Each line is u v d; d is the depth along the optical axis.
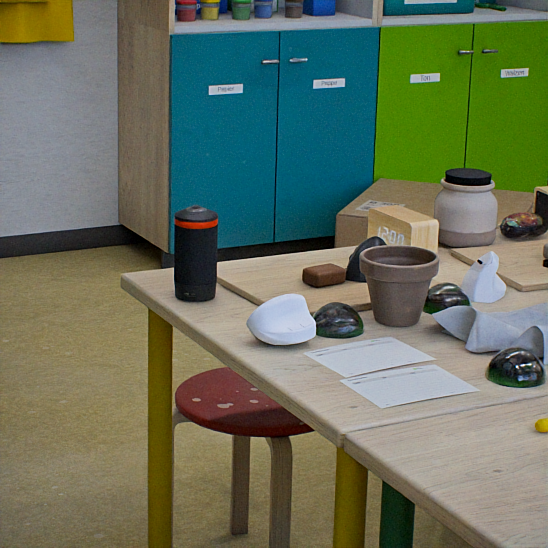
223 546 2.662
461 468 1.583
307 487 2.917
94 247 4.598
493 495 1.519
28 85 4.359
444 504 1.498
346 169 4.470
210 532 2.715
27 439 3.115
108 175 4.561
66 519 2.751
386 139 4.510
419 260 2.089
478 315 1.954
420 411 1.741
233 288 2.186
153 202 4.332
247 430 2.327
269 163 4.335
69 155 4.481
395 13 4.492
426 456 1.612
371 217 2.435
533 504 1.500
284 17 4.384
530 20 4.673
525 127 4.754
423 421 1.711
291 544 2.676
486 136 4.689
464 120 4.631
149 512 2.353
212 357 3.645
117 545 2.655
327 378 1.842
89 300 4.073
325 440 3.152
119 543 2.662
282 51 4.256
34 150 4.423
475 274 2.184
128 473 2.960
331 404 1.756
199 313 2.085
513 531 1.439
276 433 2.330
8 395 3.359
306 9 4.464
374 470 1.616
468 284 2.187
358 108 4.431
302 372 1.861
